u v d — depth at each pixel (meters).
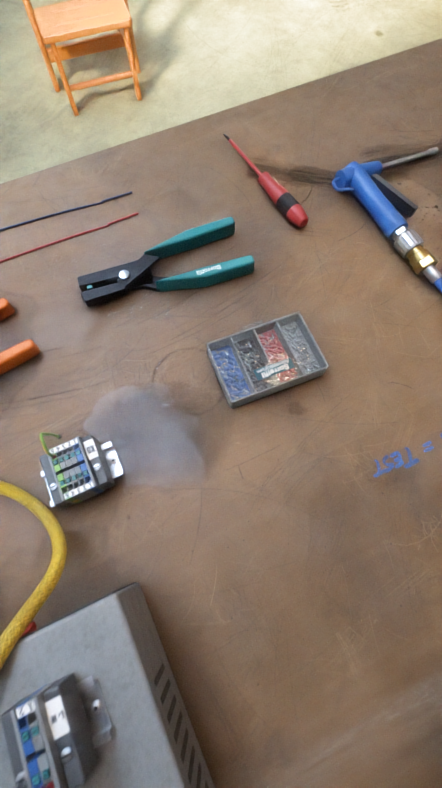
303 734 0.304
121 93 1.933
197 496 0.368
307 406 0.399
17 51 2.058
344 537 0.354
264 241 0.474
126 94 1.930
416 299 0.443
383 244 0.470
